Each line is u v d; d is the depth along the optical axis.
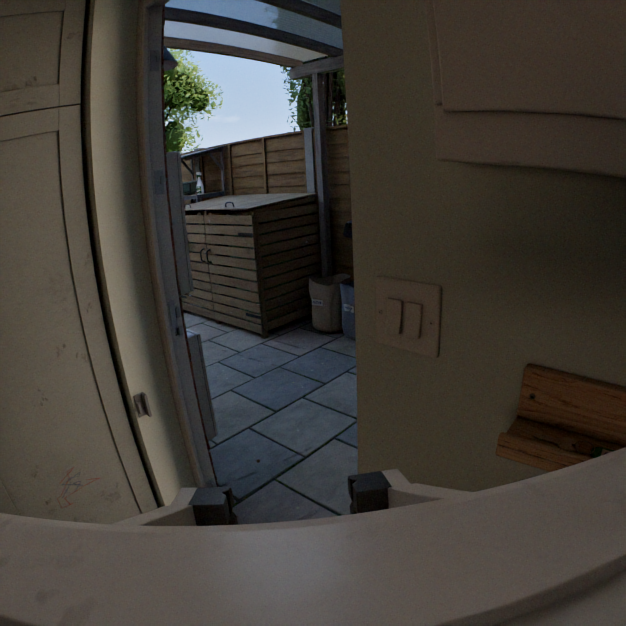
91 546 0.058
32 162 0.911
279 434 2.449
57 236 1.028
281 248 3.767
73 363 1.140
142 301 1.246
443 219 0.445
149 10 0.948
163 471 1.408
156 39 1.005
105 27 0.896
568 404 0.390
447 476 0.542
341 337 3.789
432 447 0.546
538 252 0.386
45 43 0.807
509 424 0.461
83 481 1.206
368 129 0.467
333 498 1.923
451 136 0.319
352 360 3.344
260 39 2.966
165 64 1.411
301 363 3.336
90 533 0.063
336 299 3.744
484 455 0.495
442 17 0.274
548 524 0.055
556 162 0.270
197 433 1.459
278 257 3.763
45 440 1.089
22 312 0.987
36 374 1.047
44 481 1.092
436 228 0.454
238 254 3.702
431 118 0.413
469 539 0.056
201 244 4.039
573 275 0.368
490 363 0.458
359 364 0.588
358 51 0.436
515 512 0.062
